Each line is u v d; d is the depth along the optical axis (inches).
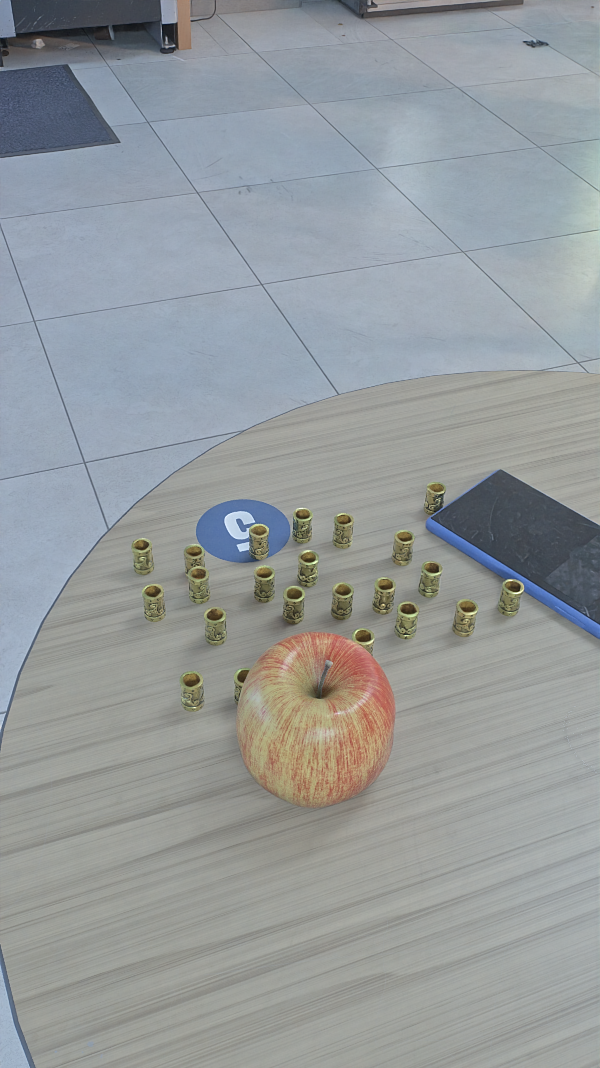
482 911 17.48
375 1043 15.83
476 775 19.51
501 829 18.66
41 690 20.77
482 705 20.76
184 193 134.83
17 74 165.87
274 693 17.67
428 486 24.76
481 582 23.39
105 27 178.94
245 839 18.38
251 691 18.03
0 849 18.12
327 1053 15.70
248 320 111.35
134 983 16.42
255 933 17.09
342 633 22.13
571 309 114.76
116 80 165.76
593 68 175.81
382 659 21.61
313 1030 15.95
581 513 25.27
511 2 201.75
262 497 25.43
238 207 132.06
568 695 21.01
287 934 17.09
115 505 88.10
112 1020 15.99
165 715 20.38
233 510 25.01
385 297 115.75
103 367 103.84
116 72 168.56
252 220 129.37
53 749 19.72
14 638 76.57
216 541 24.17
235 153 144.96
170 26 175.61
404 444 27.18
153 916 17.27
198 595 22.49
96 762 19.52
